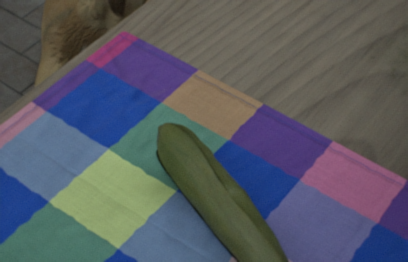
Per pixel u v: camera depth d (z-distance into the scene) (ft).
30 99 2.424
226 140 2.328
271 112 2.415
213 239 2.077
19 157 2.254
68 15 5.388
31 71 6.789
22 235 2.063
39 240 2.054
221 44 2.633
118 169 2.236
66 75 2.499
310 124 2.390
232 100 2.446
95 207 2.137
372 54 2.627
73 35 5.172
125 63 2.547
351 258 2.050
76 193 2.170
